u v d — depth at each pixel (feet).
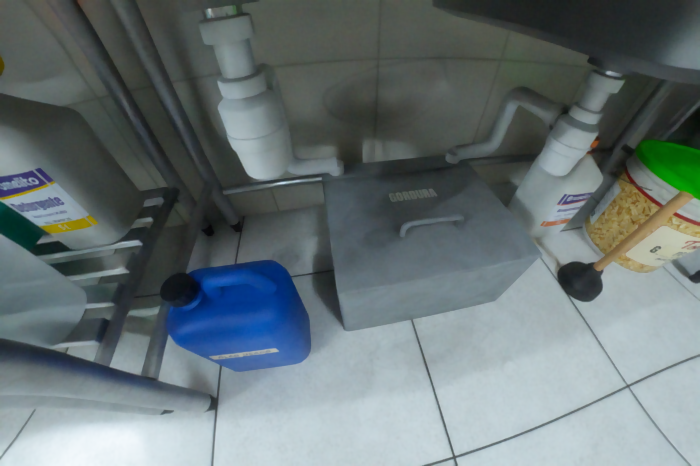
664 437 1.183
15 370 0.479
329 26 1.461
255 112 0.828
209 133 1.851
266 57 1.534
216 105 1.702
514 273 1.498
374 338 1.731
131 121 1.415
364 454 1.264
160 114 1.650
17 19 1.069
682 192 1.133
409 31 1.554
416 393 1.481
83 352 1.586
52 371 0.550
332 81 1.739
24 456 1.164
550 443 1.228
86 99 1.429
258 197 2.445
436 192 1.771
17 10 1.048
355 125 2.045
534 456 1.193
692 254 2.115
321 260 2.198
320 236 2.388
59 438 1.219
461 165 2.014
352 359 1.635
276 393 1.488
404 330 1.765
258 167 1.004
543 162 1.423
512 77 1.904
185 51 1.393
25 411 1.305
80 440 1.219
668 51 0.325
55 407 0.749
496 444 1.258
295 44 1.508
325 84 1.746
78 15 0.978
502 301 1.891
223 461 1.218
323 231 2.431
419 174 1.921
